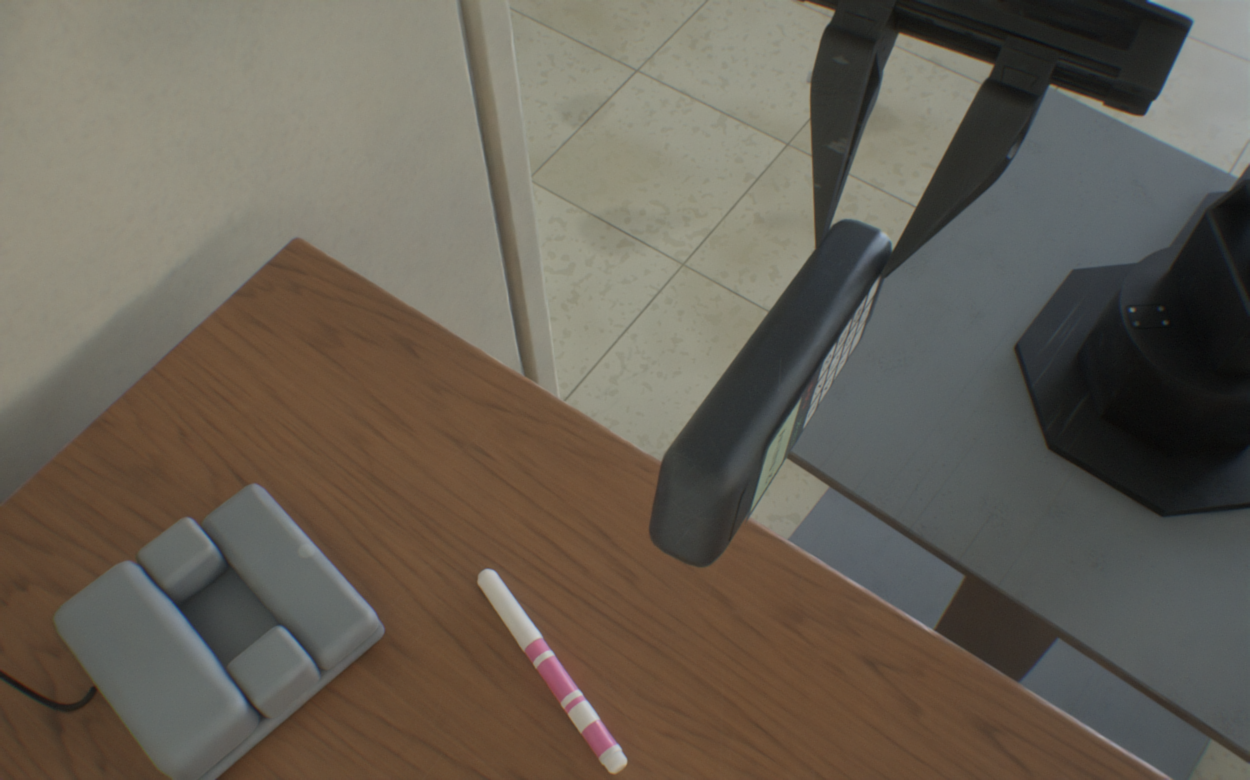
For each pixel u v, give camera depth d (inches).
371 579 26.41
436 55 37.29
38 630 26.00
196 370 29.55
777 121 76.44
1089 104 76.41
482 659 25.35
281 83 32.11
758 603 25.84
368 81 35.15
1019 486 31.20
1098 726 54.78
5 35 24.56
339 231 37.76
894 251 16.86
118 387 32.87
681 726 24.46
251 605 25.58
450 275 45.12
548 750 24.28
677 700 24.75
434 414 28.66
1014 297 34.45
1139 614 29.24
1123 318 30.06
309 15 31.68
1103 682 55.87
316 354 29.70
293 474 27.89
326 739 24.54
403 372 29.33
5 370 29.16
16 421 30.33
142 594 24.29
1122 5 15.43
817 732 24.31
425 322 30.12
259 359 29.67
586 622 25.72
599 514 27.10
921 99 77.10
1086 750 23.96
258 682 23.45
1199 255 29.41
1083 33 17.09
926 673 24.90
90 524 27.35
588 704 24.39
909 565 59.31
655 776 23.94
